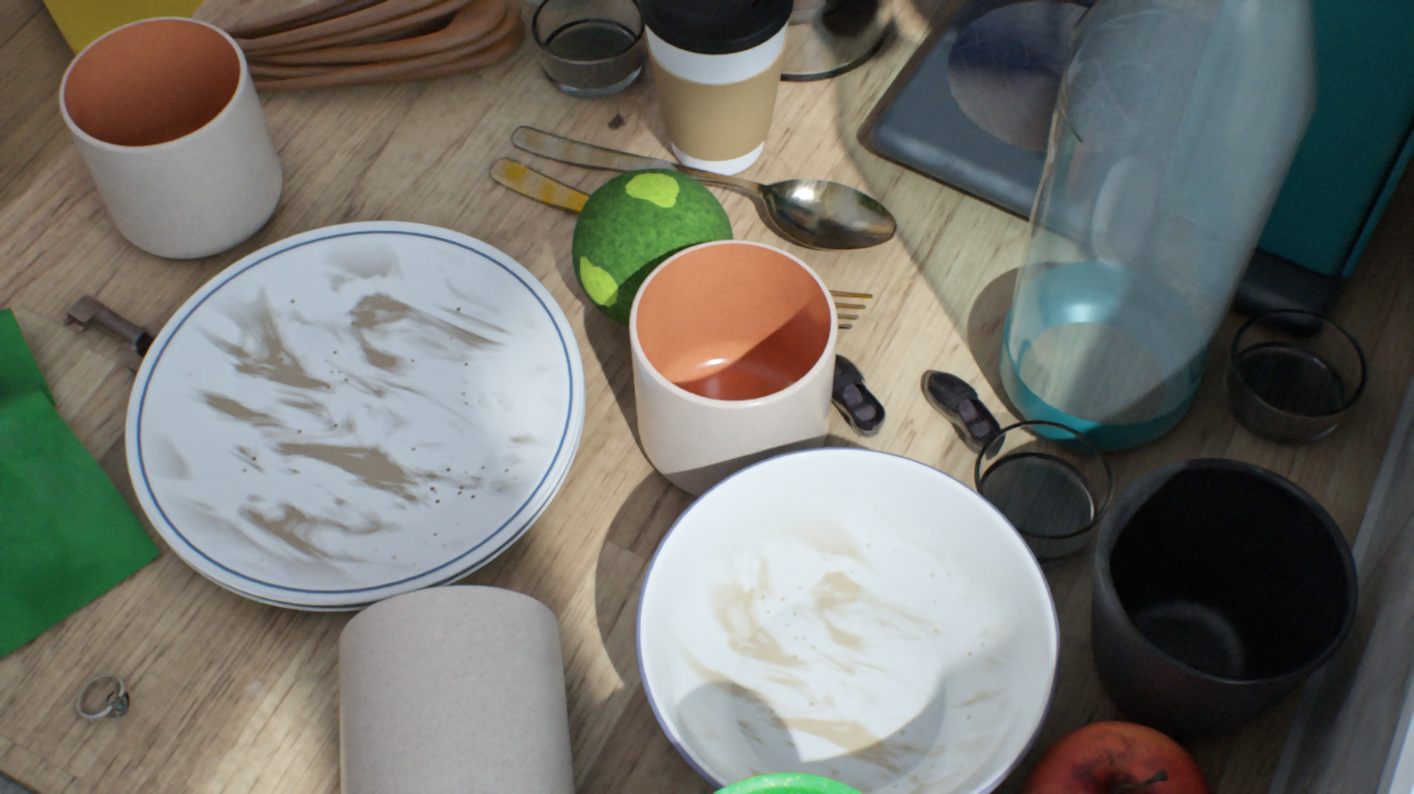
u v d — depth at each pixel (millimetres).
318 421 701
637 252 684
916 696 634
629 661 650
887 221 756
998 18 810
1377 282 746
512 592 589
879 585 653
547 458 676
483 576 672
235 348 719
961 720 619
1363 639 576
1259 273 722
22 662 654
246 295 728
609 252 689
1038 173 756
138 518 689
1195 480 603
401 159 796
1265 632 630
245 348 720
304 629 660
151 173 706
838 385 705
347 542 667
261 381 713
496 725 555
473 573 673
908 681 637
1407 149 645
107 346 738
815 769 618
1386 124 641
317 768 628
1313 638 586
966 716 618
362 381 712
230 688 647
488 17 800
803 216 768
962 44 801
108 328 734
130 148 695
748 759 615
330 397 708
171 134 795
